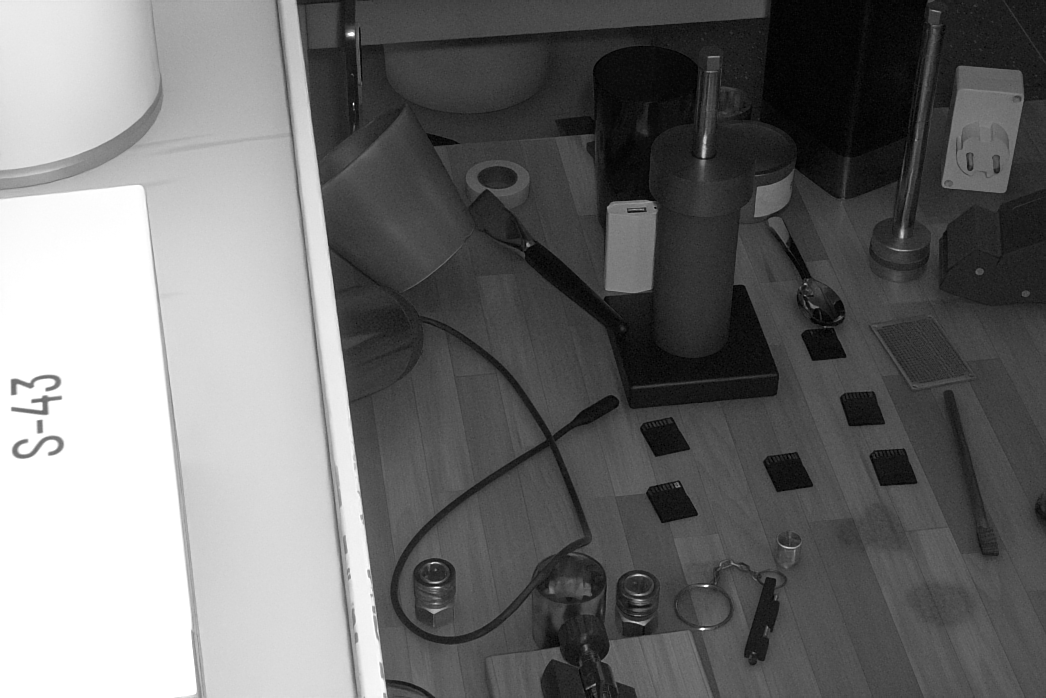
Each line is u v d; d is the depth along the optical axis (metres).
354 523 0.334
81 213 0.321
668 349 1.351
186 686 0.245
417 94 2.801
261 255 0.413
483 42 2.722
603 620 1.167
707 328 1.335
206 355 0.388
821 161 1.524
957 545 1.242
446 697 1.145
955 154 1.518
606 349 1.386
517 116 2.794
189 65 0.470
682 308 1.325
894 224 1.437
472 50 2.728
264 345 0.391
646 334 1.367
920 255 1.436
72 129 0.428
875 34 1.439
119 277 0.308
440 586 1.165
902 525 1.255
